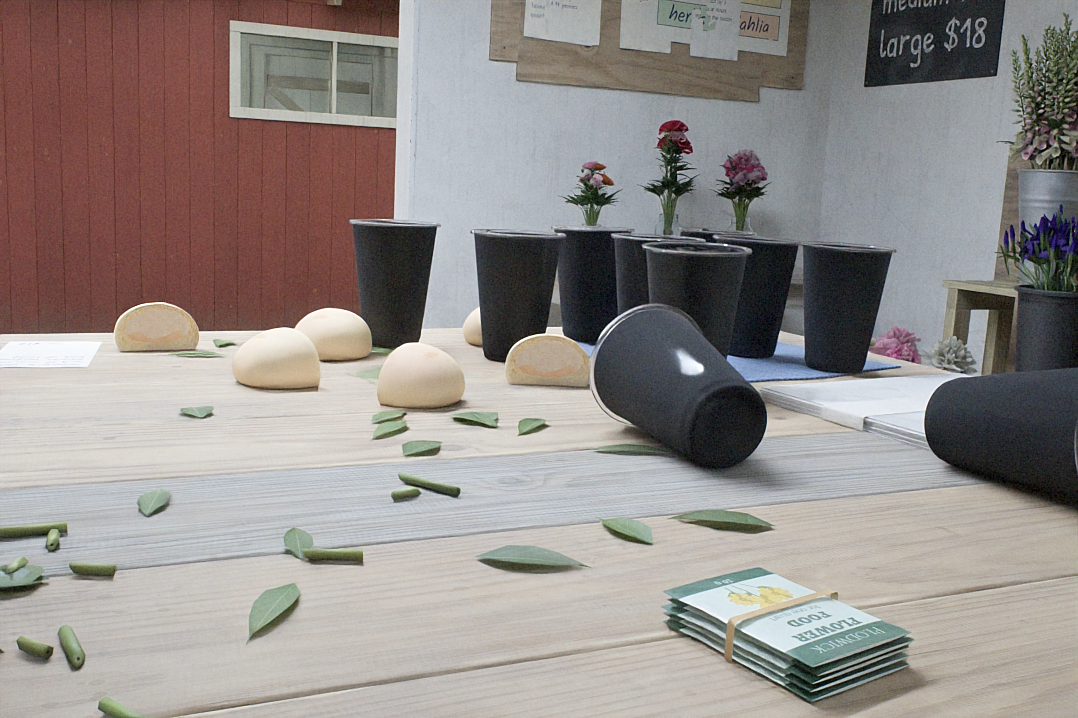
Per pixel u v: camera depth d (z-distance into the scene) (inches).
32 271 237.11
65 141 235.40
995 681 16.13
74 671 15.02
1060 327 101.18
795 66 158.75
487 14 138.28
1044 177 112.00
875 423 32.43
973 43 137.13
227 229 252.91
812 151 163.24
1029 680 16.22
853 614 16.84
